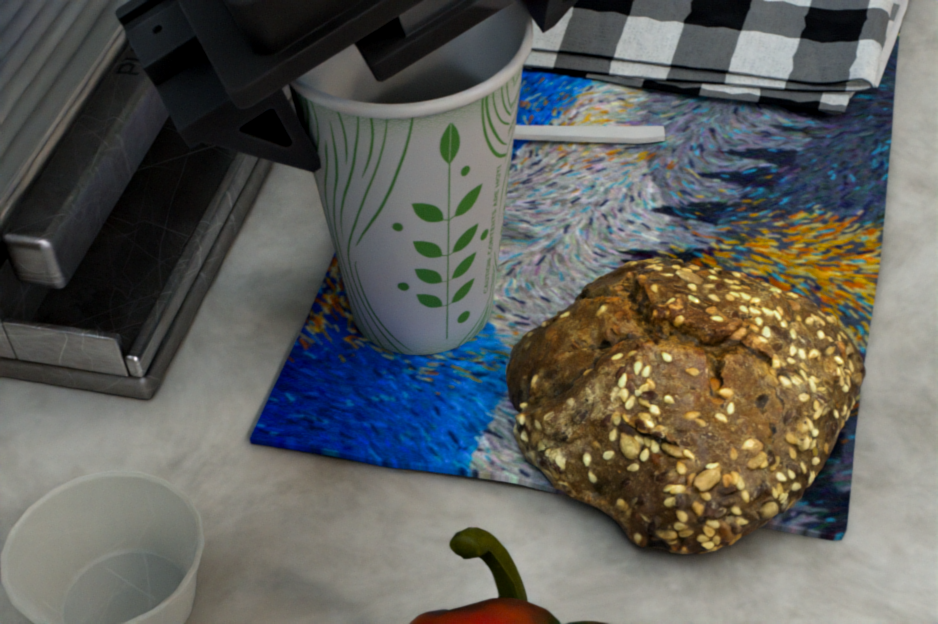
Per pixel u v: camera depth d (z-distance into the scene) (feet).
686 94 1.764
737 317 1.320
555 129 1.716
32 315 1.540
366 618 1.314
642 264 1.420
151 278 1.569
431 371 1.493
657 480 1.292
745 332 1.320
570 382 1.364
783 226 1.596
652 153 1.696
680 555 1.337
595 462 1.337
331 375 1.498
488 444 1.419
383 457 1.423
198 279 1.571
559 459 1.348
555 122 1.745
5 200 1.462
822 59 1.724
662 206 1.633
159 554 1.373
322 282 1.591
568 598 1.314
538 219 1.624
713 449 1.281
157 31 1.201
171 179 1.677
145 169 1.692
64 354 1.469
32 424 1.495
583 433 1.337
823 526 1.337
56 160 1.466
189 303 1.555
